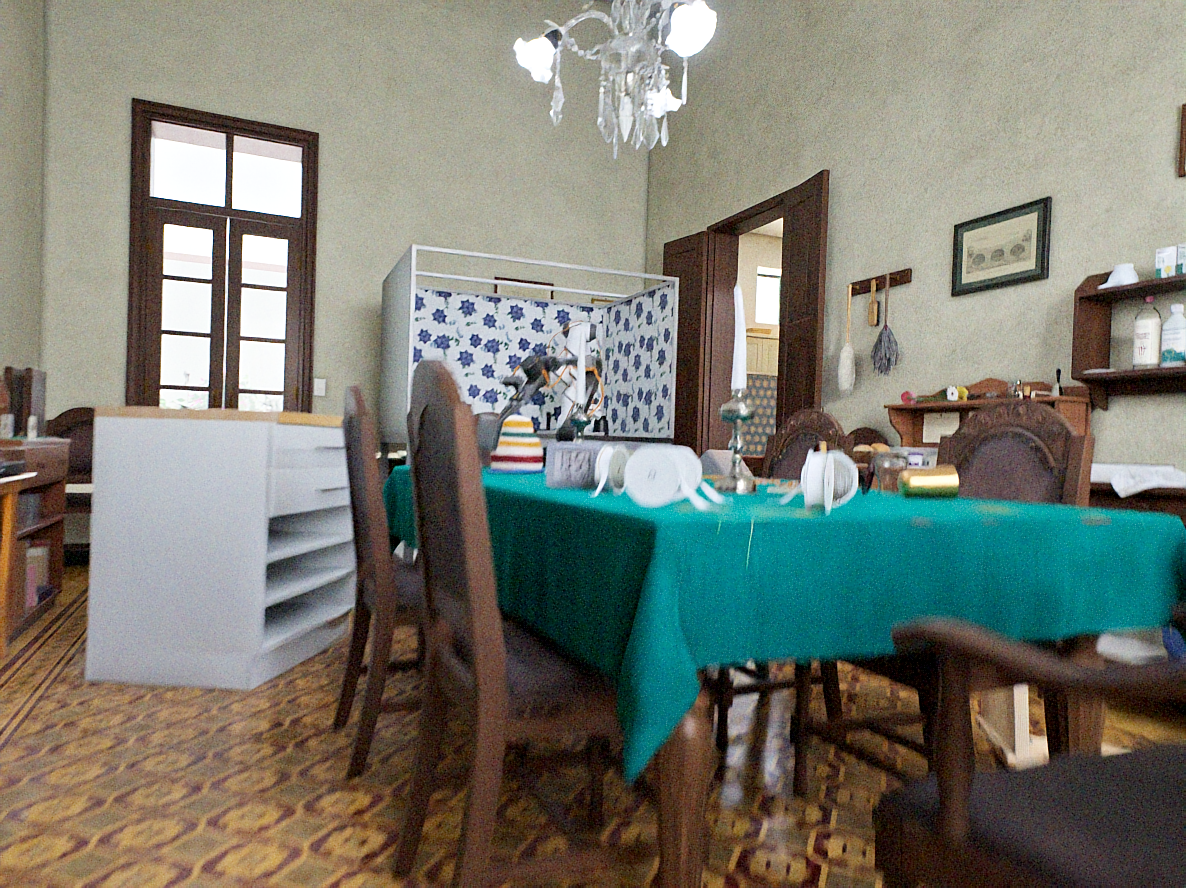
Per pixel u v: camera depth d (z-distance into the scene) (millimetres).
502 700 1255
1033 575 1319
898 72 4064
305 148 5512
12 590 3089
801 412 2640
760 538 1111
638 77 2425
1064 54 3251
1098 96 3116
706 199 5718
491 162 6040
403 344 4200
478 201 6004
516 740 1263
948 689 857
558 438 2781
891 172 4080
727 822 1813
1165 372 2691
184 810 1801
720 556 1081
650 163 6540
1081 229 3154
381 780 1977
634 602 1105
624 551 1132
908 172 3976
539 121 6189
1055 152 3267
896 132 4060
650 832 1753
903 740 1907
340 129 5604
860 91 4309
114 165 5071
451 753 2157
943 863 859
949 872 854
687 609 1070
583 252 6351
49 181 4939
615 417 5423
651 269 6467
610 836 1729
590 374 2870
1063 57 3254
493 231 6053
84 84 5006
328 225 5579
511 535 1607
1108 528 1399
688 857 1166
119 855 1610
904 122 4013
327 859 1606
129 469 2703
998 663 795
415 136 5811
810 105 4688
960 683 849
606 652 1179
